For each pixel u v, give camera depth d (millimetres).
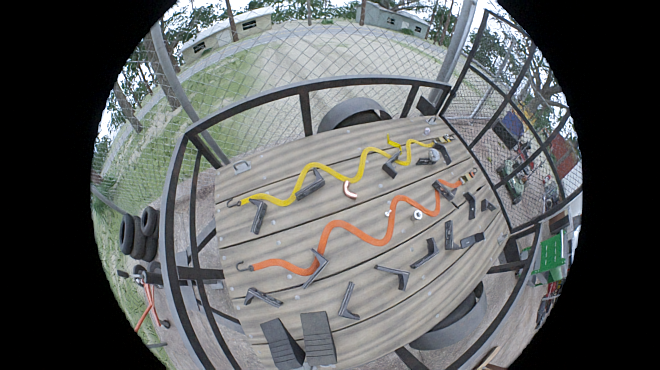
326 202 589
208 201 967
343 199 597
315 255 460
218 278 392
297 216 559
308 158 676
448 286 439
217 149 766
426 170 680
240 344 516
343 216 567
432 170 683
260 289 429
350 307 422
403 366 479
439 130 839
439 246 518
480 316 294
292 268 473
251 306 393
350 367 295
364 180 638
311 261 491
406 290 446
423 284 453
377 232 544
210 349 405
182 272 235
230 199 565
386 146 730
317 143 717
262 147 1209
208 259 773
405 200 602
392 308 417
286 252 499
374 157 694
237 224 528
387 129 789
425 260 455
